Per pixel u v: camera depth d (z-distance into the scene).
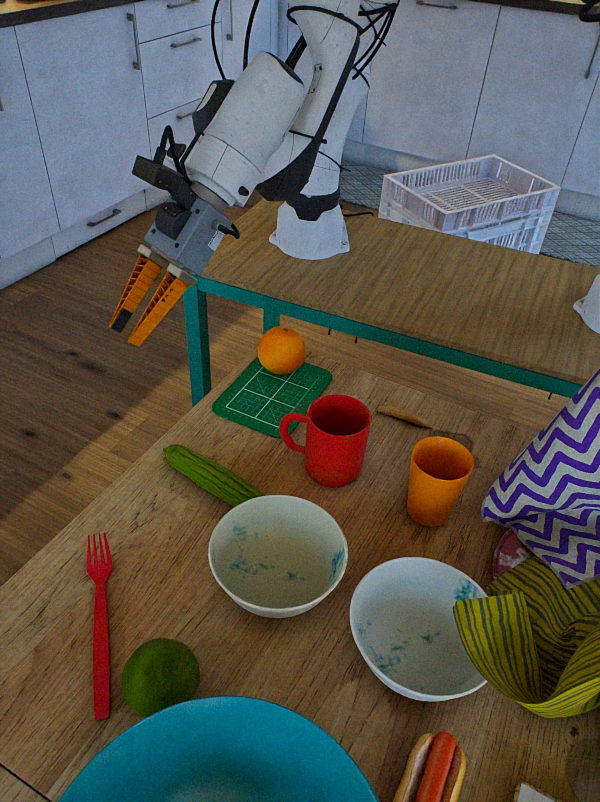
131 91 2.683
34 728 0.599
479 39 3.036
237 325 2.436
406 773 0.560
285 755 0.536
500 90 3.112
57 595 0.702
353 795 0.497
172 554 0.749
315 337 2.403
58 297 2.513
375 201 3.353
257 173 0.818
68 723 0.604
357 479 0.854
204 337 1.497
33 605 0.692
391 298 1.310
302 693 0.635
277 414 0.940
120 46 2.551
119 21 2.506
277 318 1.906
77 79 2.423
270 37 3.433
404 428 0.935
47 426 1.966
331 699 0.632
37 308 2.447
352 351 2.348
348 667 0.657
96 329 2.365
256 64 0.791
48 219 2.529
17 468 1.831
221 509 0.803
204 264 0.842
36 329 2.344
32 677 0.634
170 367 2.219
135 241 2.896
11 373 2.148
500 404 2.162
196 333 1.473
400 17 3.146
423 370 2.283
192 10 2.840
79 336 2.326
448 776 0.563
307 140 0.915
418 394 0.997
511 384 2.248
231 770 0.547
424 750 0.572
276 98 0.788
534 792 0.568
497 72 3.076
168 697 0.568
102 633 0.664
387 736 0.609
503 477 0.779
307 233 1.386
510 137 3.207
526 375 1.185
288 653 0.665
